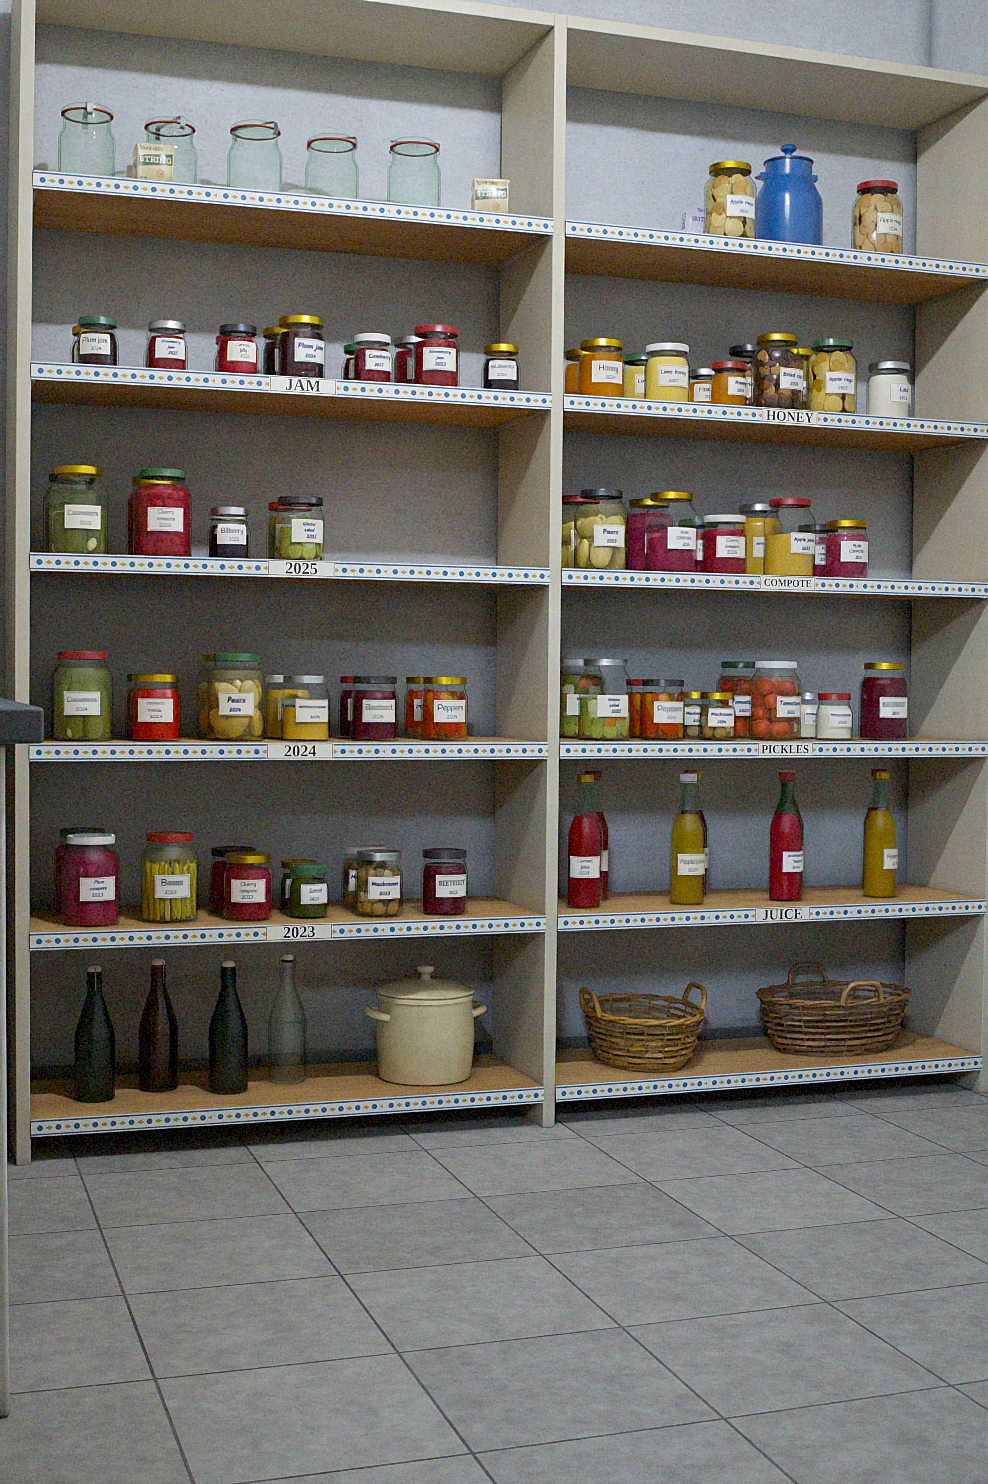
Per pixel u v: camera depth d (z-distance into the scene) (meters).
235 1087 3.175
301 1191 2.853
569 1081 3.311
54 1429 1.927
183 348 3.064
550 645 3.244
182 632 3.345
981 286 3.563
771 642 3.739
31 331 3.235
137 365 3.299
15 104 3.012
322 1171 2.971
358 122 3.414
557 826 3.261
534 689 3.314
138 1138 3.167
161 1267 2.473
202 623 3.356
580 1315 2.305
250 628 3.386
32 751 2.953
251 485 3.376
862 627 3.807
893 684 3.516
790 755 3.403
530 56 3.326
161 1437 1.913
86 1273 2.442
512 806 3.434
